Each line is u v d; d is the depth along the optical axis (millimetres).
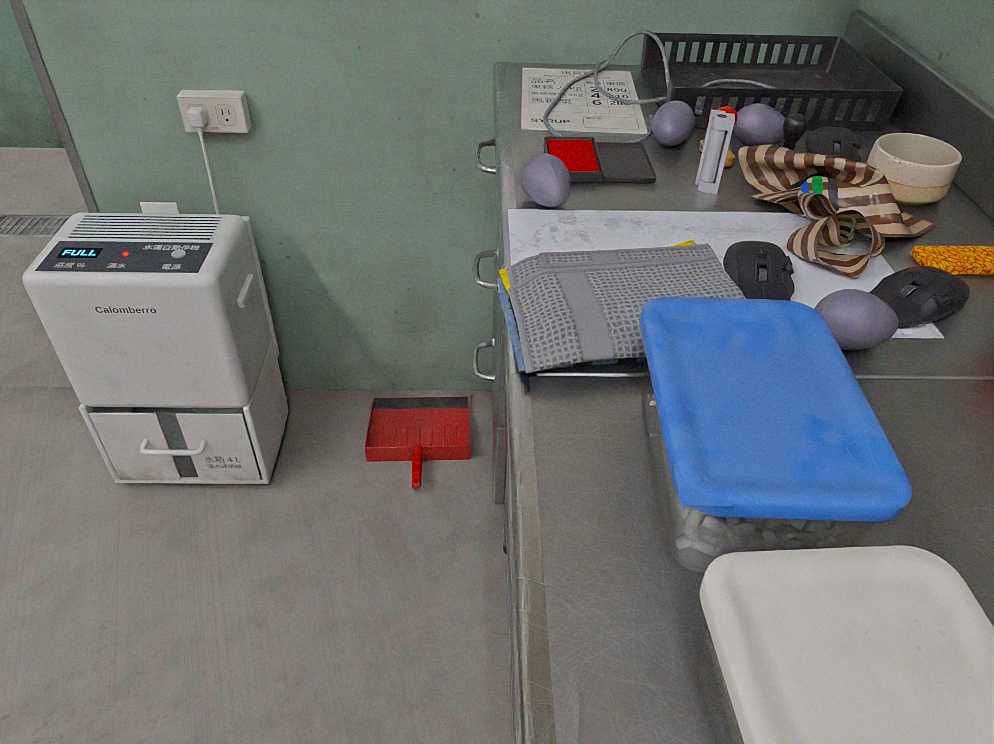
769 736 347
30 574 1475
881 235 846
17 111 2832
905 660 382
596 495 579
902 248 871
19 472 1673
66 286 1271
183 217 1413
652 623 497
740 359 563
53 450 1726
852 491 461
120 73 1372
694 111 1152
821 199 864
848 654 383
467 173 1513
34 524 1567
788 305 611
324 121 1437
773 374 550
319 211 1566
